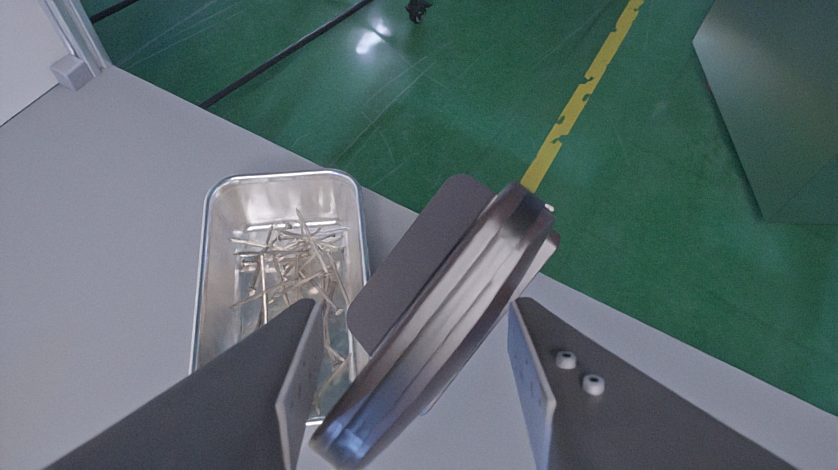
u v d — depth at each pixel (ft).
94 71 2.346
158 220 2.016
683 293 4.879
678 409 0.275
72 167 2.119
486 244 0.318
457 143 5.651
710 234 5.221
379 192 5.281
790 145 4.622
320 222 2.036
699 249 5.127
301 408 0.331
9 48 2.105
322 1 6.713
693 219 5.302
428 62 6.253
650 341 1.867
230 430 0.261
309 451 1.632
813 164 4.374
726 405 1.767
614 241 5.126
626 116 5.968
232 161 2.173
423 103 5.919
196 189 2.095
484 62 6.300
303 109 5.786
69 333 1.781
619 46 6.557
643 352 1.846
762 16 4.994
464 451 1.653
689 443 0.251
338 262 1.960
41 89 2.285
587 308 1.919
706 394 1.783
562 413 0.280
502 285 0.317
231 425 0.264
